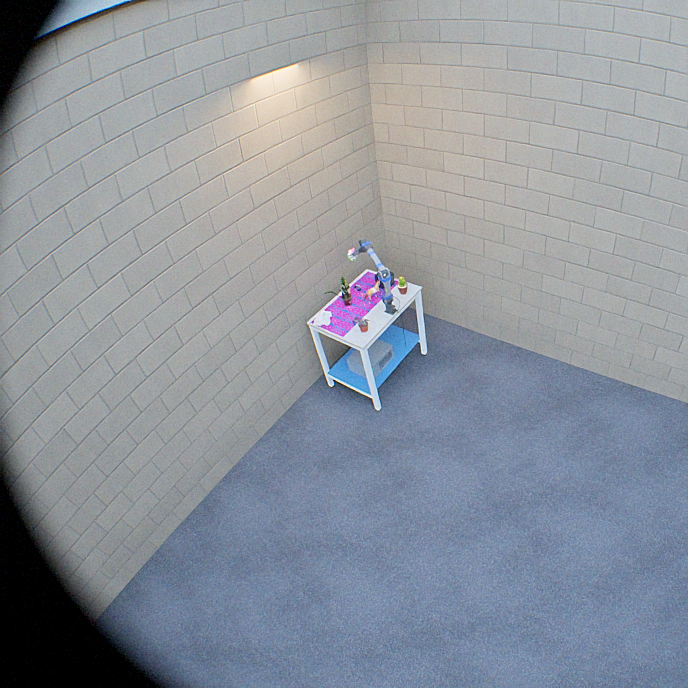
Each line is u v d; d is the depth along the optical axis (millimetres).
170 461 2924
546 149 3518
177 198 2556
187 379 3000
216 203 2882
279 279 3711
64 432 1956
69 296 1928
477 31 3176
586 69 2975
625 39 2698
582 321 4320
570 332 4470
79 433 2082
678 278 3555
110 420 2343
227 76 2568
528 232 4060
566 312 4356
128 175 2142
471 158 3905
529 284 4388
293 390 4247
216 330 3191
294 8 2813
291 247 3738
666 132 2951
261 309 3602
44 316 1763
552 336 4617
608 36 2744
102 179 1970
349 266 4559
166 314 2708
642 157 3157
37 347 1730
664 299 3733
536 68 3152
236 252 3193
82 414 2106
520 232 4102
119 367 2385
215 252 3002
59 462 1902
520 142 3593
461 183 4108
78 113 1652
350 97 3777
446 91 3627
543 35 2965
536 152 3576
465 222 4342
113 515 2358
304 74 3200
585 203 3622
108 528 2297
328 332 3841
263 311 3630
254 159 3075
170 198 2503
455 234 4486
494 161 3813
